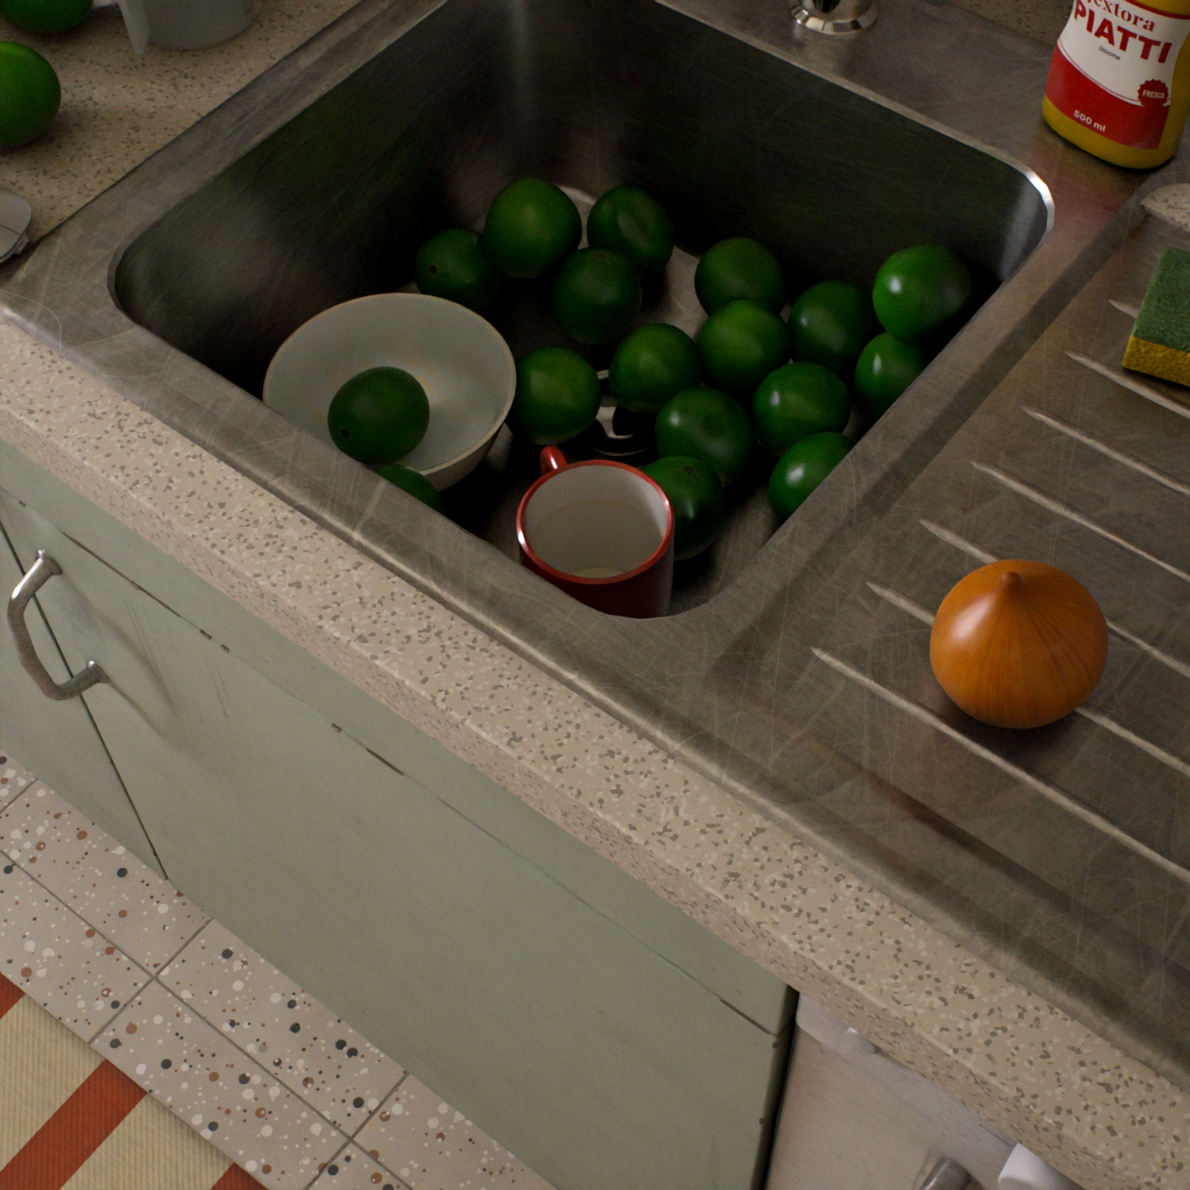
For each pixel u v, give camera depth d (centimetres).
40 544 113.0
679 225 118.2
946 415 87.4
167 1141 159.8
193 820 136.3
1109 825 74.7
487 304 113.2
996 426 87.6
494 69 114.1
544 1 111.8
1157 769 76.4
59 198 98.3
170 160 99.3
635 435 109.3
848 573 82.8
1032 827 75.0
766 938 73.0
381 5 106.8
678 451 103.5
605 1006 102.6
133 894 174.4
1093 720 77.9
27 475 105.1
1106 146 96.3
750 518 105.7
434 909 111.3
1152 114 93.4
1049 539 83.6
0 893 174.8
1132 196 95.8
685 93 110.2
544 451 98.7
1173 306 87.6
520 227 108.3
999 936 71.4
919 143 101.1
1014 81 101.5
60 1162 158.9
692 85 109.4
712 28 105.5
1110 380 89.2
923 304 101.0
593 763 76.9
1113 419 87.7
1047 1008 70.0
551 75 115.8
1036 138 98.6
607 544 101.5
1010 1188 77.2
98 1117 161.2
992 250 102.4
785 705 78.8
